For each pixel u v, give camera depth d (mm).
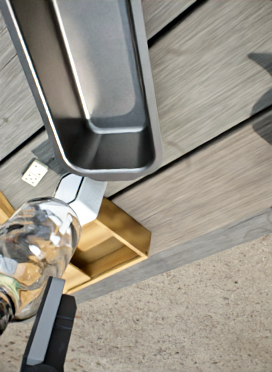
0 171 614
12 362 3266
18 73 487
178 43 430
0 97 517
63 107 462
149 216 632
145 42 364
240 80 448
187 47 431
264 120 479
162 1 402
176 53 438
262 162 522
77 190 518
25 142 589
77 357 2978
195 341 2501
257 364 2587
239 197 572
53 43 430
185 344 2551
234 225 1065
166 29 435
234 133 499
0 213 654
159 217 629
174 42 430
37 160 582
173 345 2588
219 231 1092
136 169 476
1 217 661
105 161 494
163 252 1197
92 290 1417
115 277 1334
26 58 394
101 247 701
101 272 691
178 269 1993
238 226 1066
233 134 500
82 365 3072
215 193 574
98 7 416
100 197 538
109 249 701
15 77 492
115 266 671
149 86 394
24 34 382
